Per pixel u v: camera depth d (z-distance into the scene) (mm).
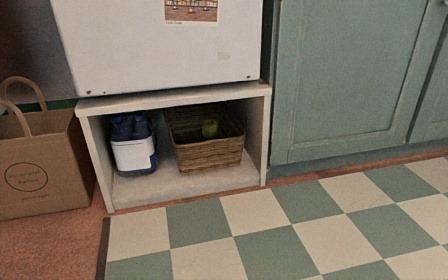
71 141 897
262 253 820
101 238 876
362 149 1090
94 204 1007
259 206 978
